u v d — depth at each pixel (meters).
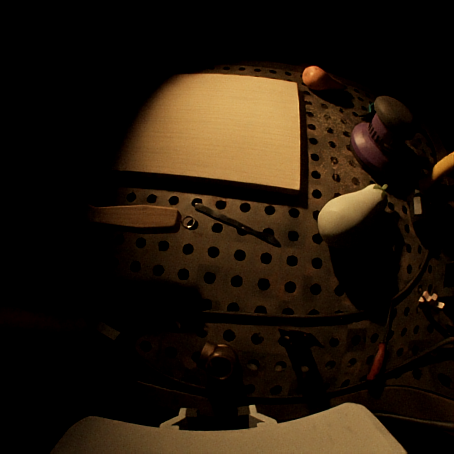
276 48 1.513
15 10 3.459
